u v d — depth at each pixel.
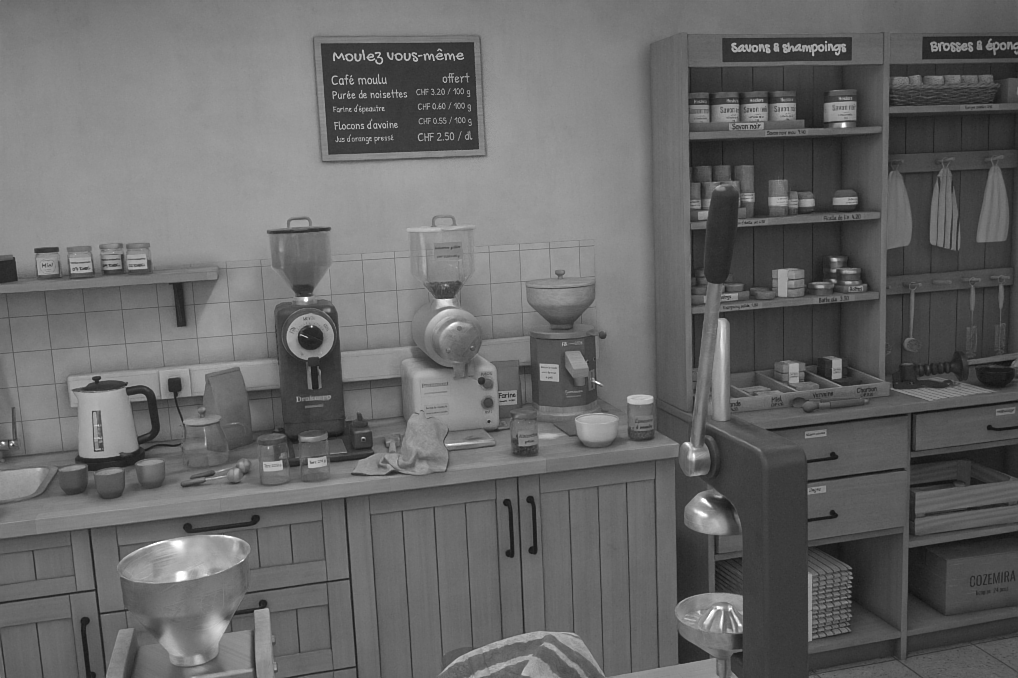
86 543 2.336
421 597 2.577
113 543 2.352
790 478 0.997
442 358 2.740
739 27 3.229
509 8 3.027
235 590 1.060
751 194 3.157
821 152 3.330
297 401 2.757
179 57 2.806
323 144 2.928
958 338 3.574
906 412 3.079
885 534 3.179
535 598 2.655
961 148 3.469
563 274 2.974
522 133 3.092
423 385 2.792
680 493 3.187
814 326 3.415
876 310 3.237
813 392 3.117
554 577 2.667
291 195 2.938
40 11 2.700
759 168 3.279
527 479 2.601
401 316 3.072
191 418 2.659
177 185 2.852
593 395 3.005
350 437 2.738
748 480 1.021
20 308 2.789
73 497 2.421
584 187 3.168
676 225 3.050
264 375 2.939
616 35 3.126
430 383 2.796
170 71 2.805
